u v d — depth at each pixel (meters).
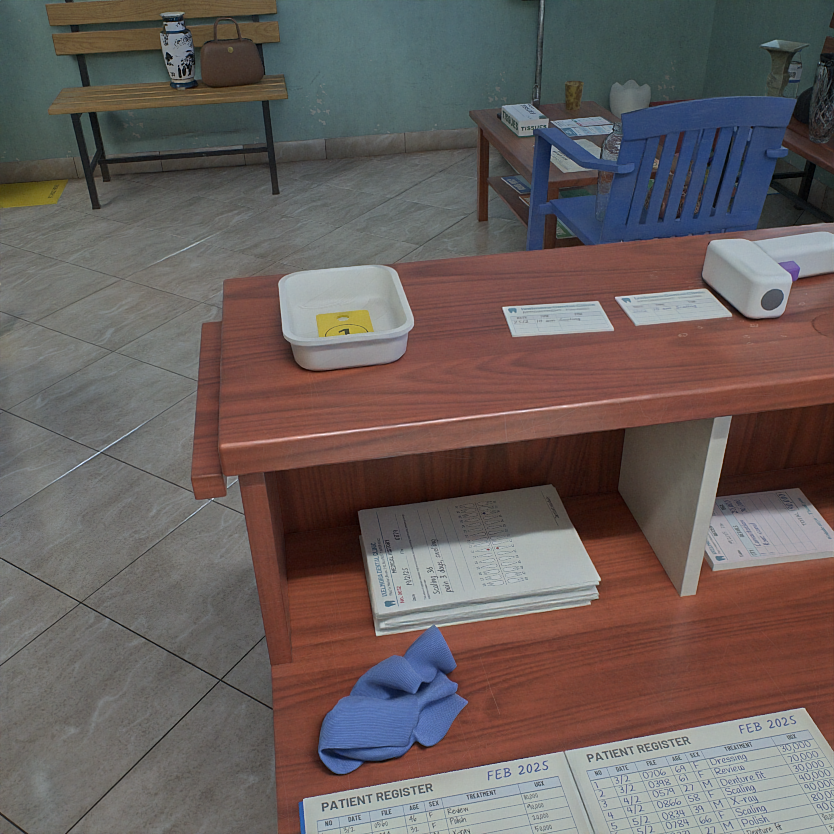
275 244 3.560
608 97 4.573
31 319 3.053
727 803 0.658
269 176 4.275
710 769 0.682
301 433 0.656
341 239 3.587
